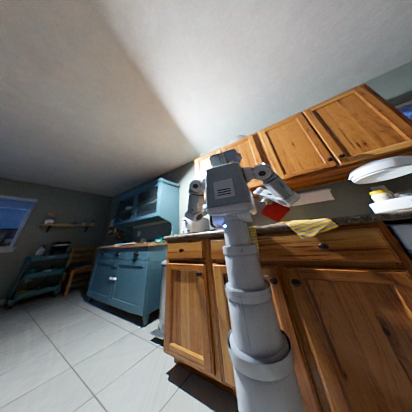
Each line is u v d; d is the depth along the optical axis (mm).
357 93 908
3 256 2006
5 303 1887
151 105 1253
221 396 591
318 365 436
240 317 346
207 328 649
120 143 1691
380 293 420
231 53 941
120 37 829
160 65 975
